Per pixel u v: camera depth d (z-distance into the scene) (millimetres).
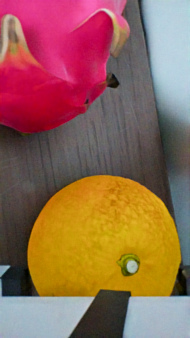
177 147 185
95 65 97
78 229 98
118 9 102
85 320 54
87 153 158
